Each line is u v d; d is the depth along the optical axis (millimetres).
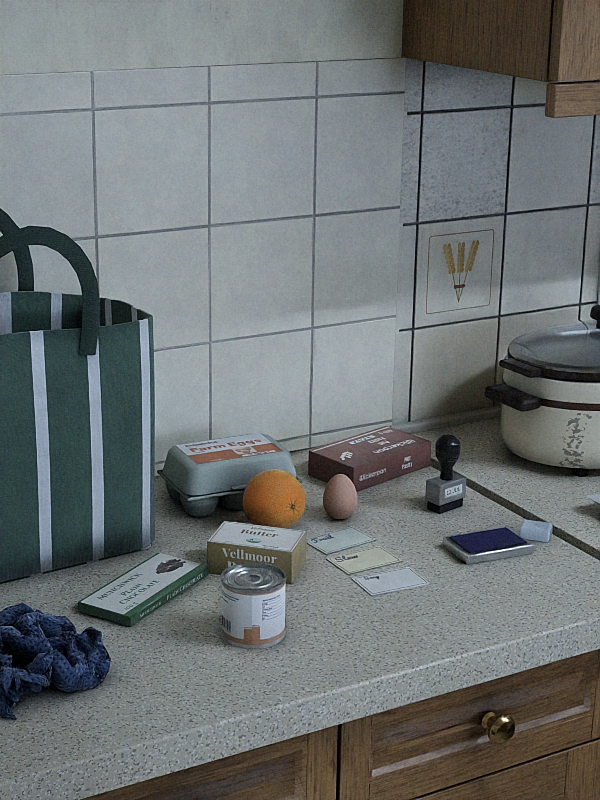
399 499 1916
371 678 1474
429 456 2022
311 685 1459
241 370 1994
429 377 2156
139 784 1415
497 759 1651
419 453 2006
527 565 1731
